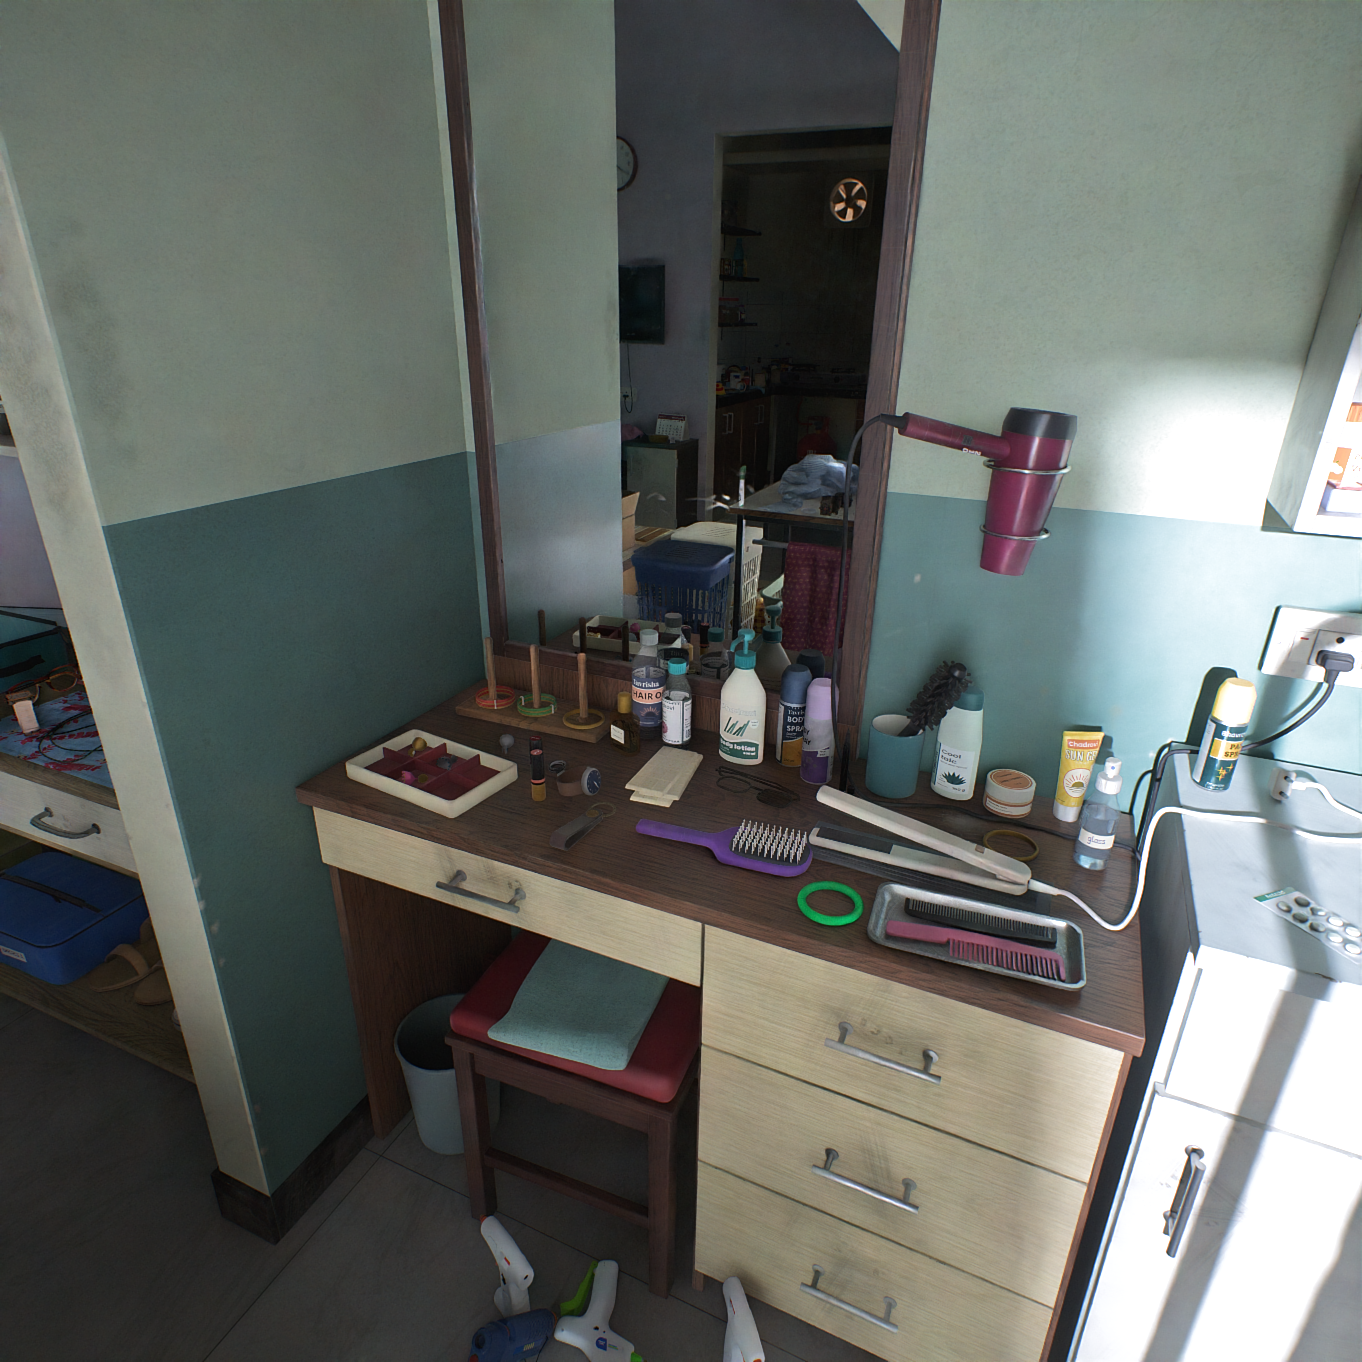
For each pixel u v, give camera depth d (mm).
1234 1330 941
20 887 1816
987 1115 973
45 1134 1573
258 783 1197
